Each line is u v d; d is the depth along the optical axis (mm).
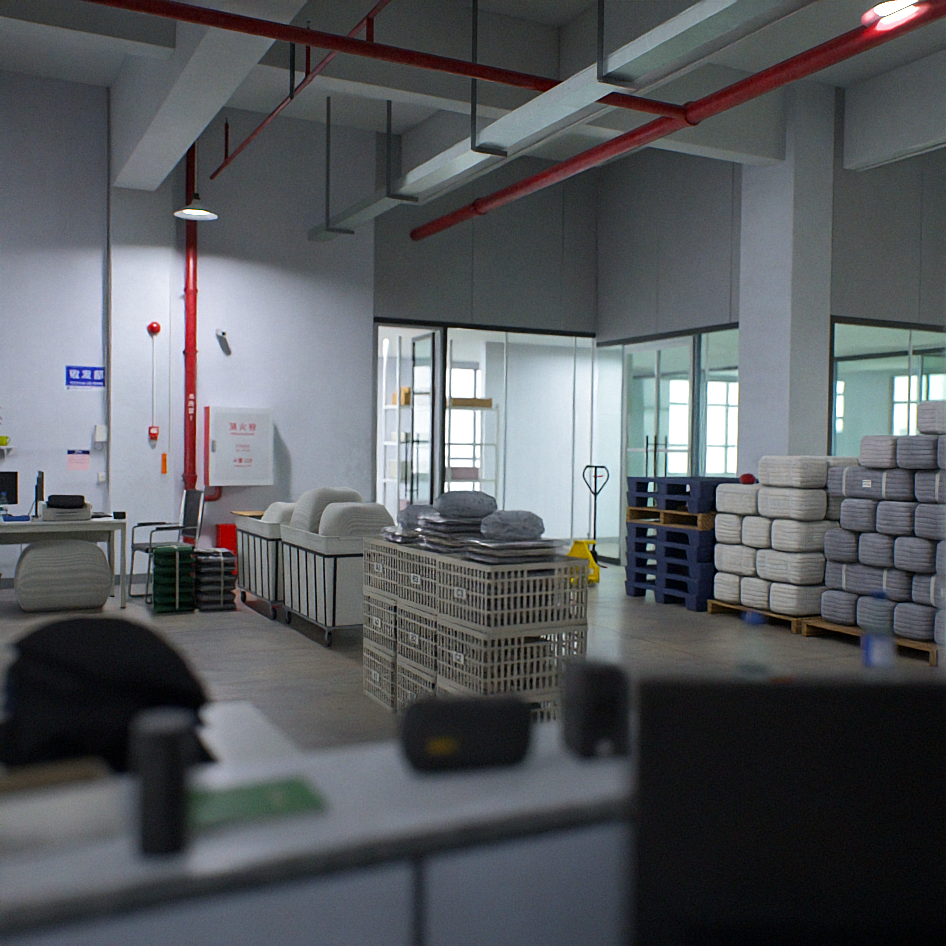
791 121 9372
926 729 1027
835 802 1026
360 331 11110
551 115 6578
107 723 1630
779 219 9508
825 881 1027
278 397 10715
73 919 1185
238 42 6205
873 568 7332
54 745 1654
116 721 1634
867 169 9670
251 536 8528
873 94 9308
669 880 1022
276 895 1303
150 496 10034
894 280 9983
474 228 11706
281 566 8099
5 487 8482
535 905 1481
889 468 7263
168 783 1272
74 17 6629
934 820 1030
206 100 7274
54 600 8312
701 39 5316
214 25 5582
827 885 1028
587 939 1525
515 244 11957
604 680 1699
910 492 7085
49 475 9719
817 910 1028
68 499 8334
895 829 1029
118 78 9387
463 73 6265
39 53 9012
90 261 9830
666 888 1022
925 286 10186
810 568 7830
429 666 5109
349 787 1565
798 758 1023
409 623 5371
